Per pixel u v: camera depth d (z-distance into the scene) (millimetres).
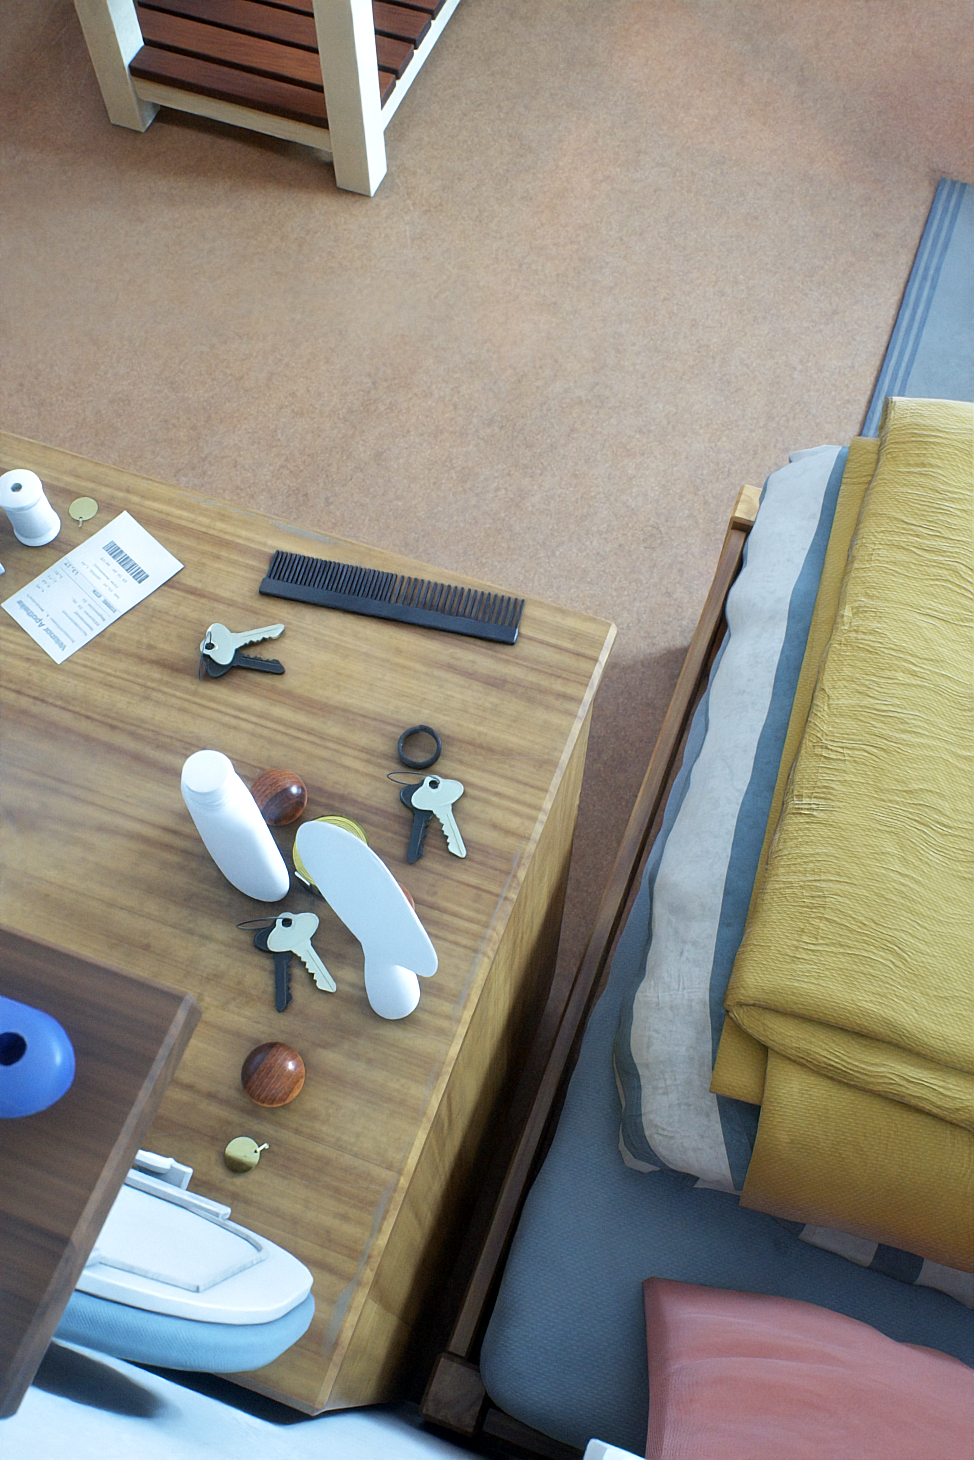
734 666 1148
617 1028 1104
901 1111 922
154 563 843
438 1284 1256
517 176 2159
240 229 2110
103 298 2049
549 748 789
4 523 857
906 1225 937
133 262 2080
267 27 2128
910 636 1082
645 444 1932
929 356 1994
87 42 2074
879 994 947
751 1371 777
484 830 767
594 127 2207
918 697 1061
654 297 2050
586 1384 990
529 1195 1074
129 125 2197
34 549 848
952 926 981
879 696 1061
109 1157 363
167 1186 618
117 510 861
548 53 2283
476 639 820
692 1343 837
